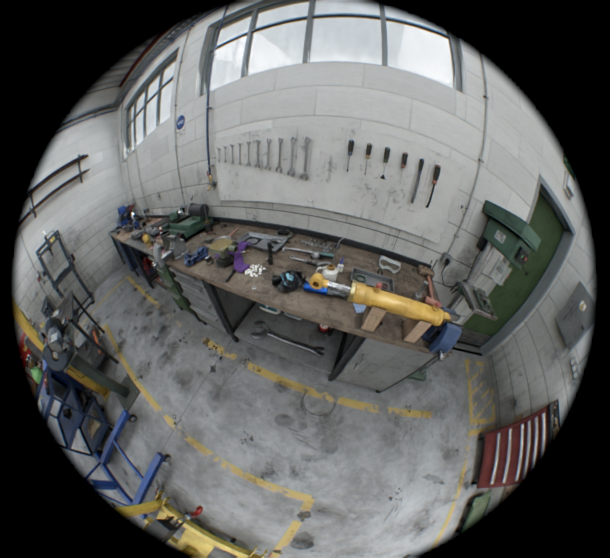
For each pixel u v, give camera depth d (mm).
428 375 1266
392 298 557
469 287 764
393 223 974
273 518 327
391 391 1194
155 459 391
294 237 1257
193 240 1200
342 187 953
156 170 1282
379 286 551
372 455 771
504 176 352
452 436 699
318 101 602
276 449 830
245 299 1553
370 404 1121
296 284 832
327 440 903
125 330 1310
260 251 1080
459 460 453
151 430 647
